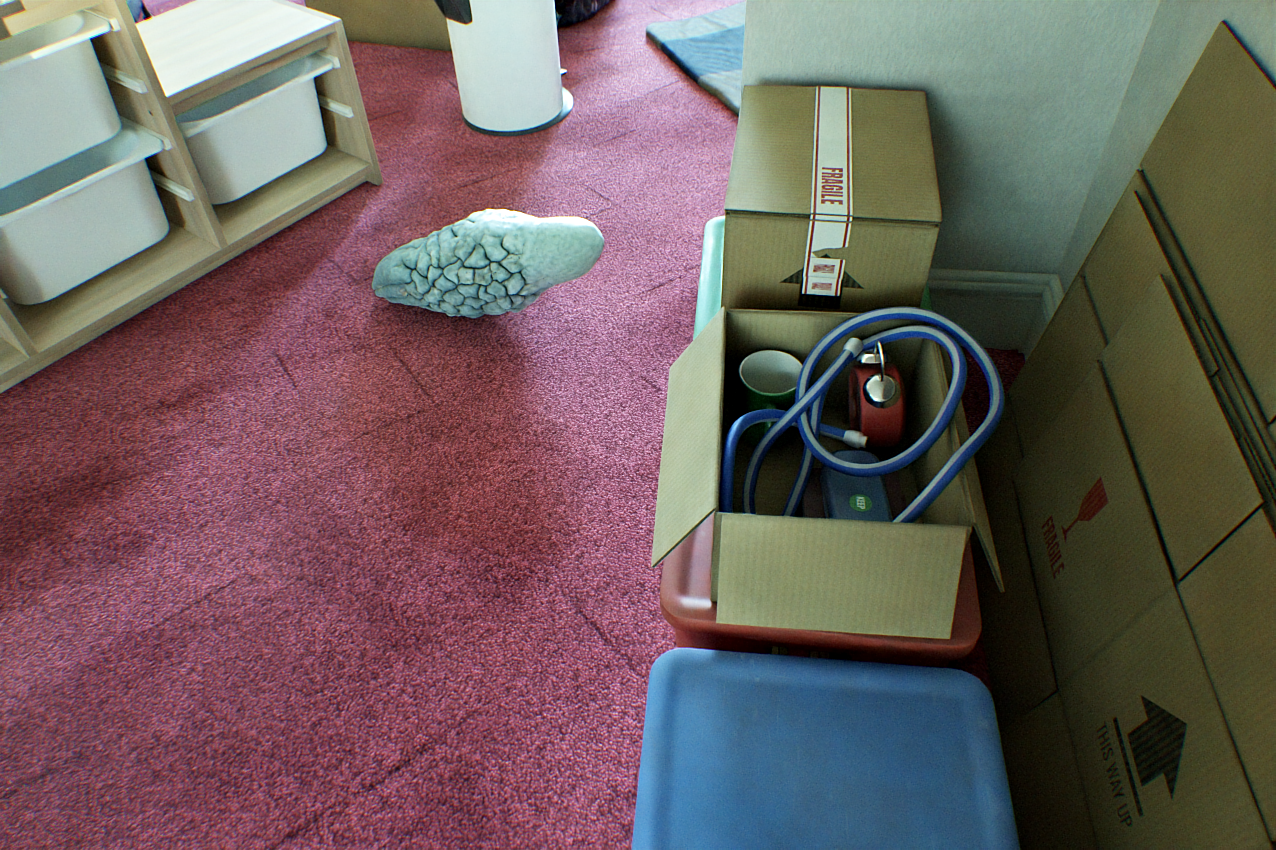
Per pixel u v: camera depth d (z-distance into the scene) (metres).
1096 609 1.006
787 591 0.882
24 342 1.614
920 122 1.209
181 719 1.199
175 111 1.699
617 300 1.786
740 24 2.616
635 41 2.619
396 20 2.588
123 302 1.740
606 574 1.336
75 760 1.164
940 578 0.860
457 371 1.657
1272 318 0.855
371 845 1.078
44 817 1.115
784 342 1.099
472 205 2.043
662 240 1.923
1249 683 0.771
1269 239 0.878
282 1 1.929
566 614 1.291
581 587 1.322
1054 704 1.048
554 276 1.620
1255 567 0.787
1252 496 0.806
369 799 1.116
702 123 2.270
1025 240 1.498
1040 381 1.288
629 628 1.271
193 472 1.506
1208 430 0.882
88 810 1.119
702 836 0.806
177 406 1.618
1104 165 1.366
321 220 2.022
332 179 2.030
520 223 1.614
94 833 1.099
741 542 0.869
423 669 1.238
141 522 1.435
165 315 1.802
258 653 1.264
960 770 0.839
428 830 1.088
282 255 1.932
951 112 1.359
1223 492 0.844
